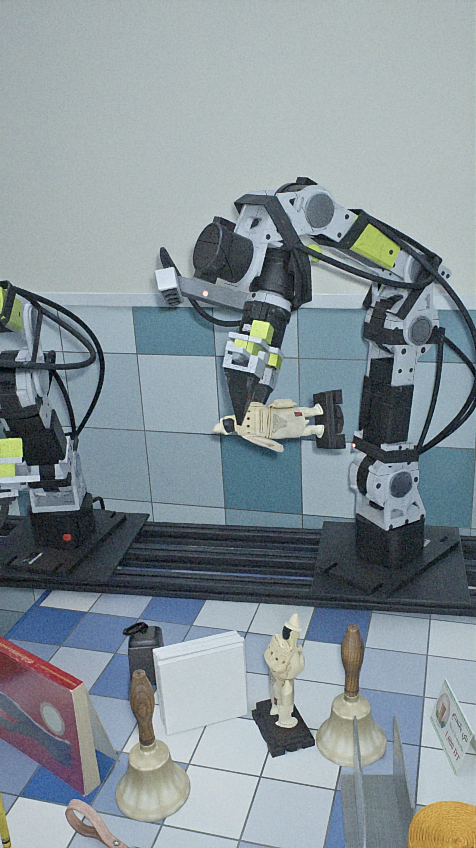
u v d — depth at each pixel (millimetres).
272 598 1156
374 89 1128
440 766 850
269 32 1139
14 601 1679
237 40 1155
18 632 1124
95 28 1204
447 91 1104
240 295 944
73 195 1311
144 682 777
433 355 1243
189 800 822
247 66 1164
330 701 956
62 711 811
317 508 1399
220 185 1238
